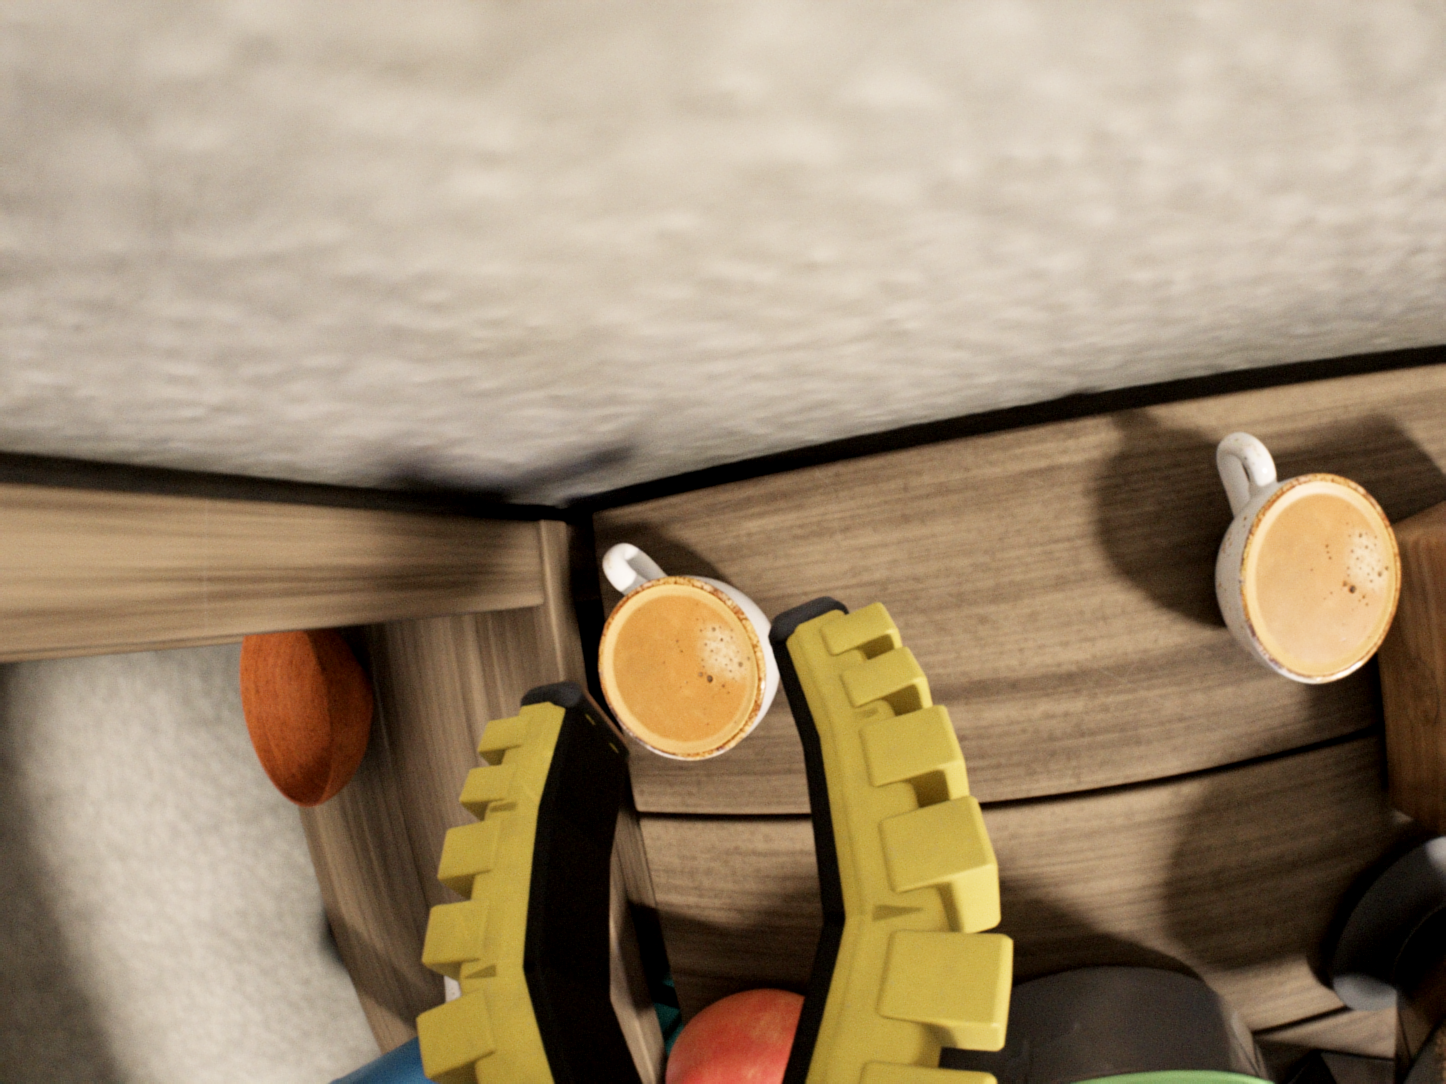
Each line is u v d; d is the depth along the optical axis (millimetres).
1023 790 208
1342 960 140
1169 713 190
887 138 70
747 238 93
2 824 159
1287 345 165
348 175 57
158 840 257
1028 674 210
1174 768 188
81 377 72
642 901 727
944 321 138
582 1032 59
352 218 65
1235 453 153
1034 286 120
